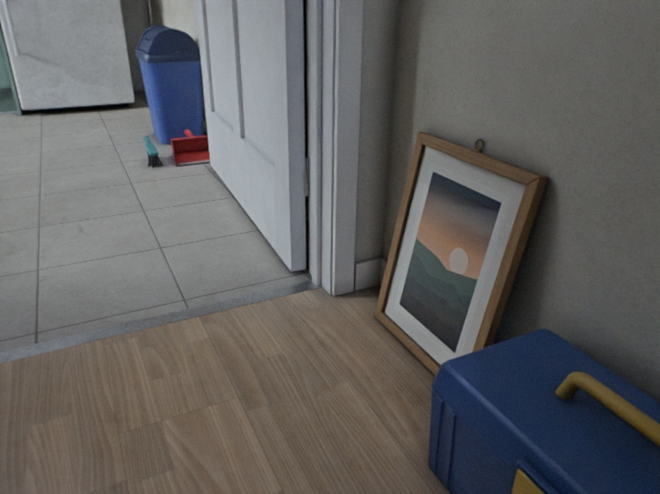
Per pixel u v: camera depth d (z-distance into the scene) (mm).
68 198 1765
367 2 971
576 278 742
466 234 886
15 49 2714
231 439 813
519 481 555
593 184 689
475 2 819
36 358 989
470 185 876
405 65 1016
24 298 1184
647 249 638
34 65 2828
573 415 601
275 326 1092
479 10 815
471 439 644
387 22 1004
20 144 2391
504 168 799
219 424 841
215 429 831
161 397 896
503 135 818
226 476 750
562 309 775
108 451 790
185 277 1278
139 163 2137
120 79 3040
